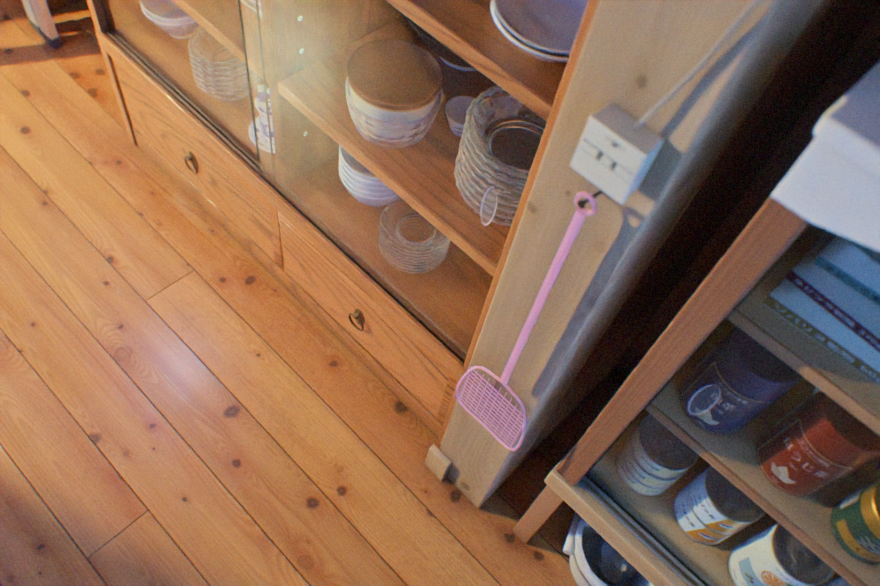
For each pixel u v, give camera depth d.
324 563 1.158
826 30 0.604
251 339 1.355
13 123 1.565
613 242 0.620
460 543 1.204
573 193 0.621
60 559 1.116
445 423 1.217
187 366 1.311
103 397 1.262
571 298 0.707
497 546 1.204
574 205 0.628
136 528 1.153
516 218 0.760
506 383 0.861
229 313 1.379
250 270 1.436
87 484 1.181
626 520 0.946
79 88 1.642
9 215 1.439
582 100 0.556
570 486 0.961
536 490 1.263
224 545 1.155
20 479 1.172
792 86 0.671
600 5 0.498
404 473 1.251
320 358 1.350
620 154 0.526
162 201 1.501
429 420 1.273
